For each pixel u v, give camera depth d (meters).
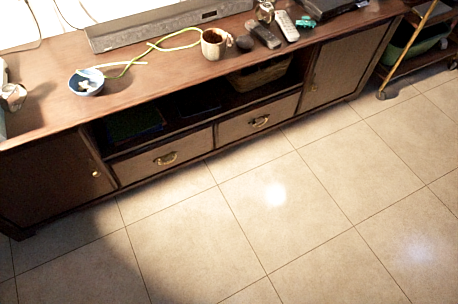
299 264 1.211
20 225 1.151
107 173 1.164
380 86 1.645
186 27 1.120
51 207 1.154
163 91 0.962
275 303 1.133
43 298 1.124
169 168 1.355
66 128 0.884
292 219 1.312
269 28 1.145
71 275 1.170
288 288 1.163
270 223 1.300
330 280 1.182
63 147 0.950
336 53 1.260
